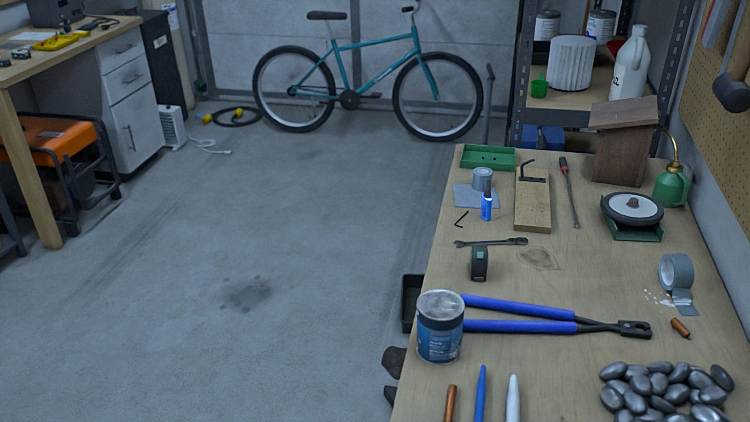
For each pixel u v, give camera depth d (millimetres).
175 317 2630
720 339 1173
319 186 3611
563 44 1983
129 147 3578
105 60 3302
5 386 2313
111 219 3337
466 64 3832
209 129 4372
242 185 3641
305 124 4252
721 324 1209
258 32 4497
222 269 2922
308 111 4629
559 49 1990
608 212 1486
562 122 1931
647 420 995
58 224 3304
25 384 2320
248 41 4551
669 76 1929
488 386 1083
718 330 1194
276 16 4402
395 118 4477
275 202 3459
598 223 1533
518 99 1919
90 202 3502
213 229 3229
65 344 2502
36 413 2199
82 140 3180
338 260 2965
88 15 3569
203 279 2857
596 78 2149
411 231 3173
